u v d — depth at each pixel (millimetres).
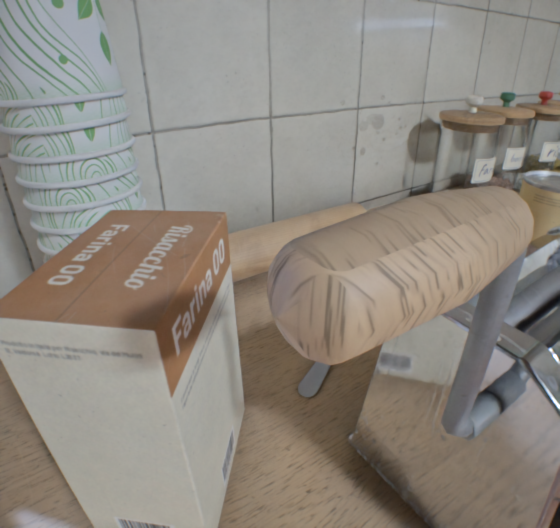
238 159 475
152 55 371
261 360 344
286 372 331
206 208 478
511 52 710
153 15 357
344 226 61
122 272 158
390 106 585
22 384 148
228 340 233
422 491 208
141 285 150
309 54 470
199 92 414
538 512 146
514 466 151
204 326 182
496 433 155
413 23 544
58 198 225
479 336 110
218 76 418
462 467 177
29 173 220
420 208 66
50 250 244
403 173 667
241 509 228
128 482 176
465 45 627
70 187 221
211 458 201
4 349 139
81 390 145
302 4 437
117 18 341
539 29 735
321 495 235
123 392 143
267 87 457
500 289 101
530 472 145
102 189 234
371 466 252
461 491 181
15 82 194
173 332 142
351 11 478
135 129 392
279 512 226
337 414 291
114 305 138
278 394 309
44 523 216
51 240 242
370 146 595
